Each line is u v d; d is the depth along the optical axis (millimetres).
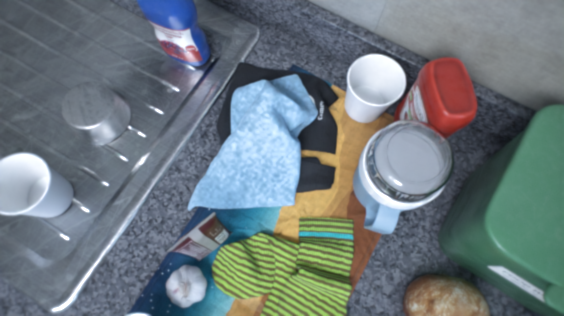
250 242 543
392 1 503
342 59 633
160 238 550
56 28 659
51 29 659
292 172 559
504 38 462
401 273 537
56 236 554
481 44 487
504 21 443
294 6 583
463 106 432
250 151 559
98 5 674
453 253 506
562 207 384
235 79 615
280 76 625
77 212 565
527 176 393
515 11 426
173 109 615
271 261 536
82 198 571
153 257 542
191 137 597
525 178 392
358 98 528
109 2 676
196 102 612
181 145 589
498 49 480
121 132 597
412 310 490
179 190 571
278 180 559
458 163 586
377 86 607
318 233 548
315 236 545
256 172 559
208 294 526
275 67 634
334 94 609
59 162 588
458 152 591
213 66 632
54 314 519
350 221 553
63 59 641
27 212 498
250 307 521
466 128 603
